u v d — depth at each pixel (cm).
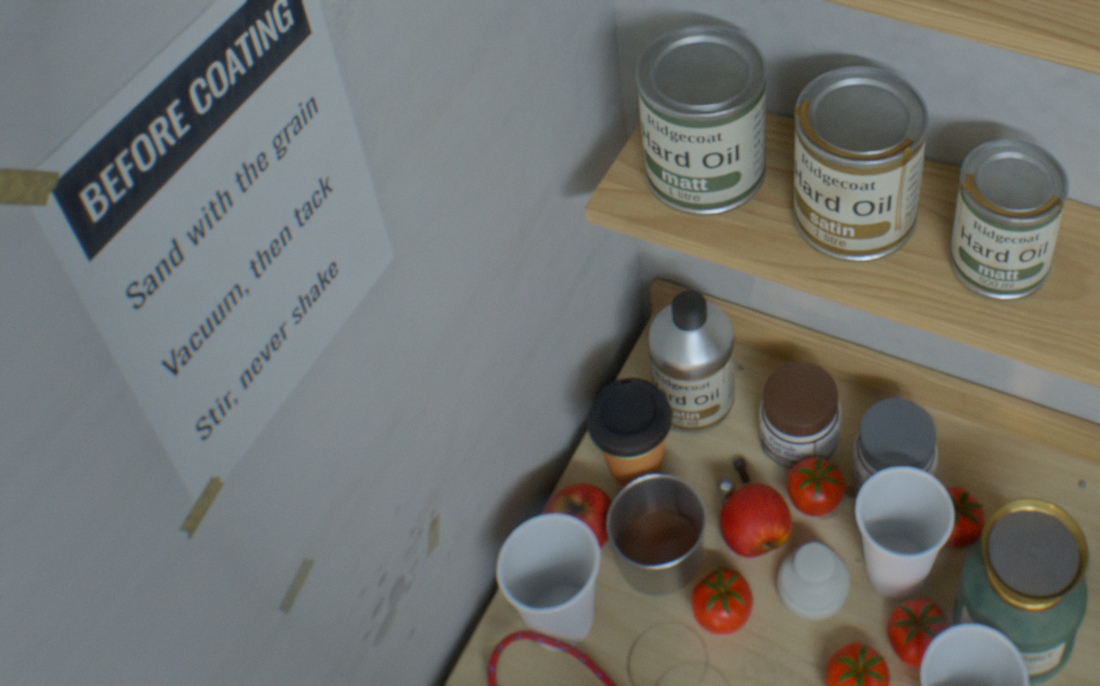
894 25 113.0
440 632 123.1
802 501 132.1
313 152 84.2
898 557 120.1
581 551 123.8
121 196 69.0
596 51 122.7
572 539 123.4
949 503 124.0
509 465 128.5
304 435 92.0
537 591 126.9
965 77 113.9
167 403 76.9
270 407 87.0
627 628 126.0
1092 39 85.7
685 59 112.7
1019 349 107.0
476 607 129.8
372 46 87.7
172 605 82.6
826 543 132.6
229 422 83.1
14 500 67.5
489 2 101.1
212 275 77.8
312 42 81.1
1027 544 118.4
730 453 139.5
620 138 134.1
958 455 140.1
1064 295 110.7
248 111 77.0
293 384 88.9
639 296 152.3
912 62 115.0
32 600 70.6
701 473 137.7
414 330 103.2
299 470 92.6
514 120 110.3
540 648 124.4
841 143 106.3
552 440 137.8
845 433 141.5
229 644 89.8
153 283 73.1
